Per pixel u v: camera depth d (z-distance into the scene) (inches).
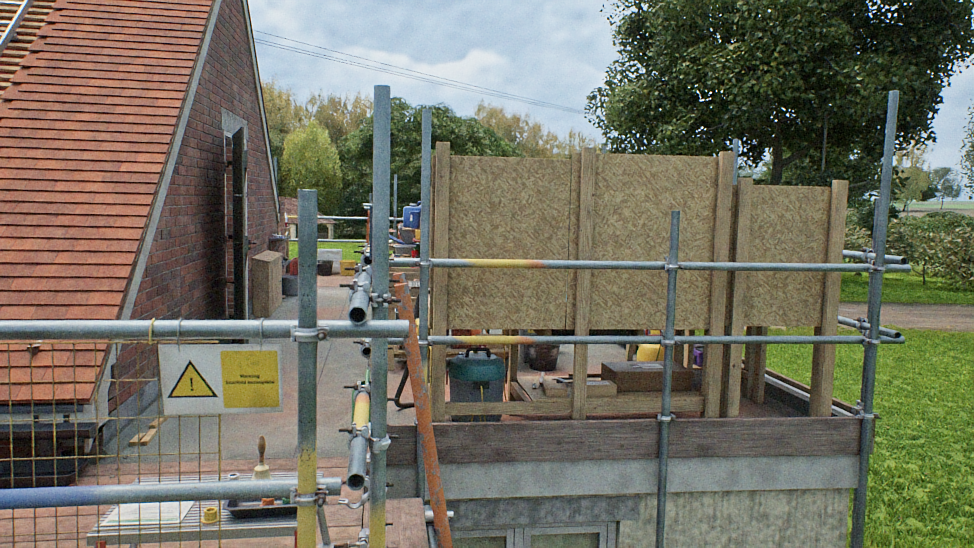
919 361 740.04
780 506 175.17
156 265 189.11
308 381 72.23
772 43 1237.71
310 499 73.16
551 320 167.85
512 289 165.82
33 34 222.92
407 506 132.92
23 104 197.80
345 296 408.08
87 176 182.78
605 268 159.74
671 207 169.00
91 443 146.22
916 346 815.97
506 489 162.79
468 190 162.09
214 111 254.19
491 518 165.37
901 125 1327.33
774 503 174.87
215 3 250.70
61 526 122.94
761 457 170.57
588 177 163.62
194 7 238.63
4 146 186.37
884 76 1153.57
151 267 185.02
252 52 322.38
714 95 1361.30
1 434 138.15
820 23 1156.33
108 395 157.65
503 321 166.31
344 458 156.39
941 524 361.15
